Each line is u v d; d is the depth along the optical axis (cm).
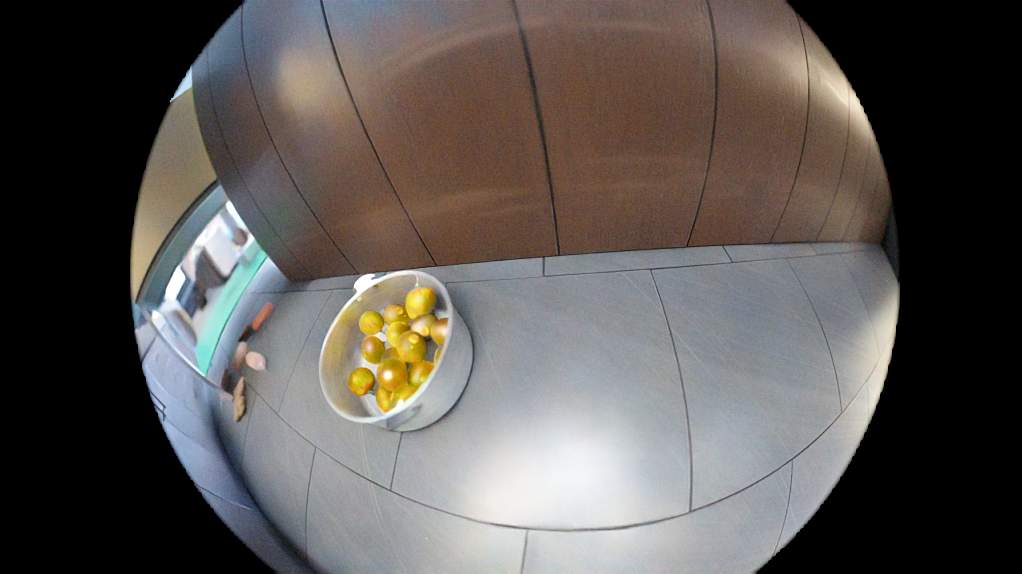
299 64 25.1
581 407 40.0
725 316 43.0
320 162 48.8
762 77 18.4
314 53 24.4
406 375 43.1
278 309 87.7
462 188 55.3
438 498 30.6
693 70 26.1
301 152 45.5
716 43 18.7
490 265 72.9
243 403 44.0
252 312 96.4
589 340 49.5
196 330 151.3
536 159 48.3
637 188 49.9
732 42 16.3
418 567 17.2
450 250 71.7
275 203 59.3
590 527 22.9
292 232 71.0
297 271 92.6
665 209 52.6
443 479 33.6
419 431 41.6
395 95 37.5
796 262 42.8
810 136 19.6
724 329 41.1
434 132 44.6
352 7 18.1
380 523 24.9
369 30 24.4
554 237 64.2
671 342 43.7
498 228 63.8
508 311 59.7
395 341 51.6
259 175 48.8
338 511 24.9
